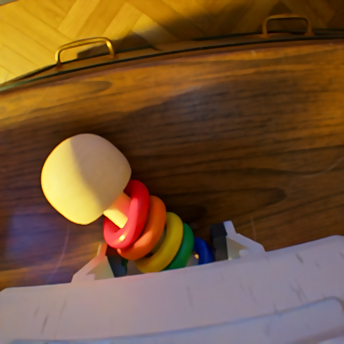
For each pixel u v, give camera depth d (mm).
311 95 178
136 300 128
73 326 118
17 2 850
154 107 169
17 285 210
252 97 174
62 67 506
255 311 111
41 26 899
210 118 176
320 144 194
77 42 493
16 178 175
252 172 195
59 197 137
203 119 176
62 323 120
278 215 214
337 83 177
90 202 138
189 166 187
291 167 198
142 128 173
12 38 898
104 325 117
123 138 174
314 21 1008
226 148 186
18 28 887
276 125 184
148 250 160
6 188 176
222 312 114
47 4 872
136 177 185
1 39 892
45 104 159
